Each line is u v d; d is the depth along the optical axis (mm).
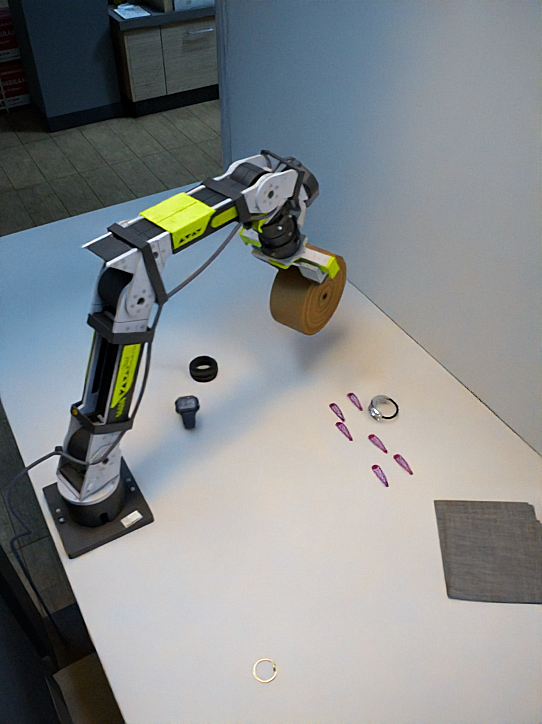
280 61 1419
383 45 1111
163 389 1247
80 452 943
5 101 3882
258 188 903
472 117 994
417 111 1097
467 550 992
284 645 891
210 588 953
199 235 859
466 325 1186
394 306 1371
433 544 1005
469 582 954
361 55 1172
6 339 1351
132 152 3533
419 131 1111
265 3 1387
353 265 1457
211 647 889
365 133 1246
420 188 1163
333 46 1235
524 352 1078
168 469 1110
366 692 845
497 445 1148
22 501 1900
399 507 1055
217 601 938
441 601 937
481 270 1100
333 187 1415
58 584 1711
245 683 854
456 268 1155
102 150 3553
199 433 1168
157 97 3860
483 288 1111
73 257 1567
